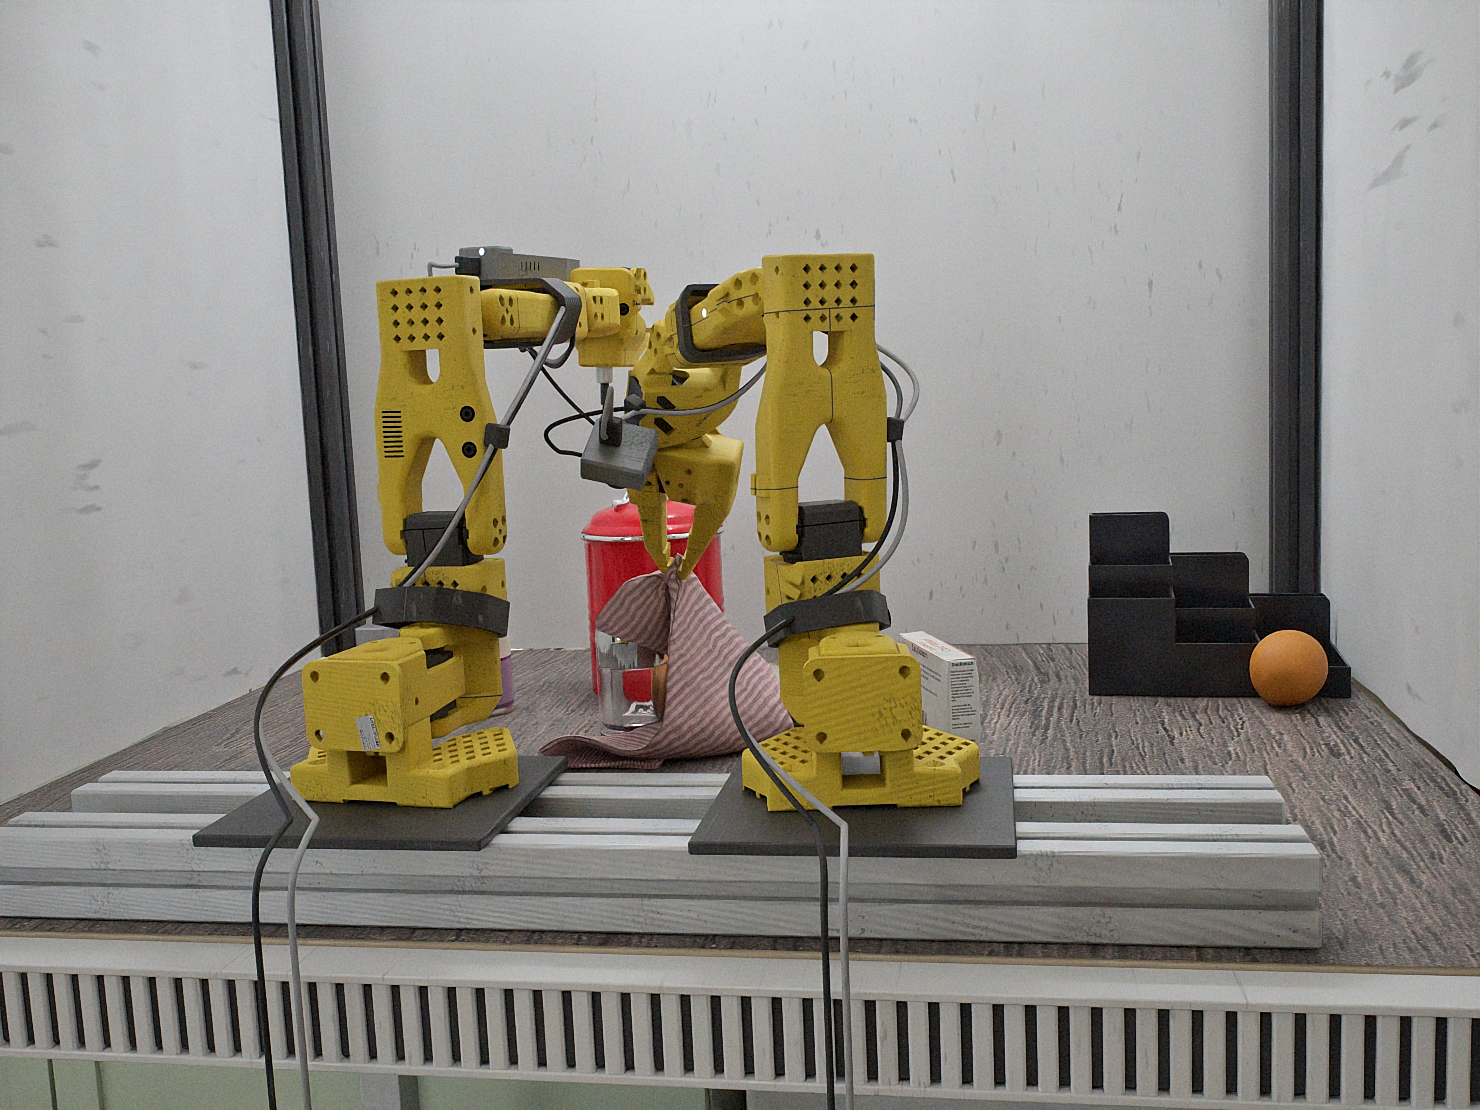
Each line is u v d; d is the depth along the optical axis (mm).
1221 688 1021
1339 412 1073
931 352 1229
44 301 946
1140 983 572
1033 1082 574
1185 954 590
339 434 1296
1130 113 1173
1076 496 1222
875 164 1217
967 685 889
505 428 737
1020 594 1242
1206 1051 558
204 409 1137
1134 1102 564
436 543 733
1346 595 1072
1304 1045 553
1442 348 841
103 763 979
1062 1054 570
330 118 1292
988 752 907
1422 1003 543
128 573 1034
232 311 1190
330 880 667
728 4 1220
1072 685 1079
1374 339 986
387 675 671
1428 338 864
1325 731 919
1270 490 1182
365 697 672
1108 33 1168
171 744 1023
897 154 1213
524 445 1303
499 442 735
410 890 658
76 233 979
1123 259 1188
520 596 1323
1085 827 629
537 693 1136
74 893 683
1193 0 1155
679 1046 595
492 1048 609
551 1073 605
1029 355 1215
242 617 1193
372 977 613
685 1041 597
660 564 926
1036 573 1238
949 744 685
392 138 1283
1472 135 766
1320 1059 550
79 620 975
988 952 601
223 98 1179
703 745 908
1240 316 1181
